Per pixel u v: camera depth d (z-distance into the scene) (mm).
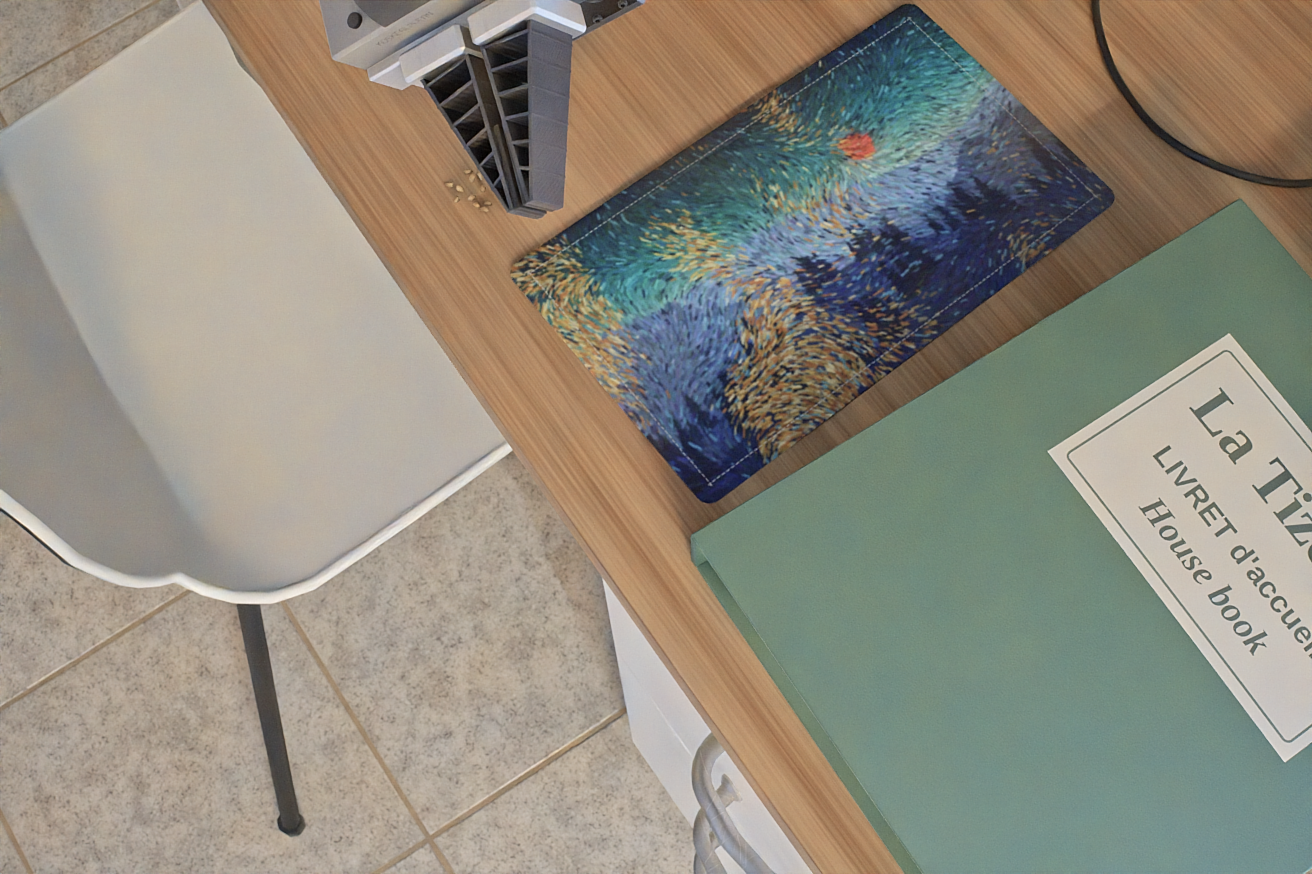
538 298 784
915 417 714
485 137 559
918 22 844
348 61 576
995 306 777
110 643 1502
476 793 1436
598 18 643
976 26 844
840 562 688
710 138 818
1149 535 687
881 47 838
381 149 824
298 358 1114
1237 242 745
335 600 1513
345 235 1154
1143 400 713
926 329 770
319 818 1430
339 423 1086
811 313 776
